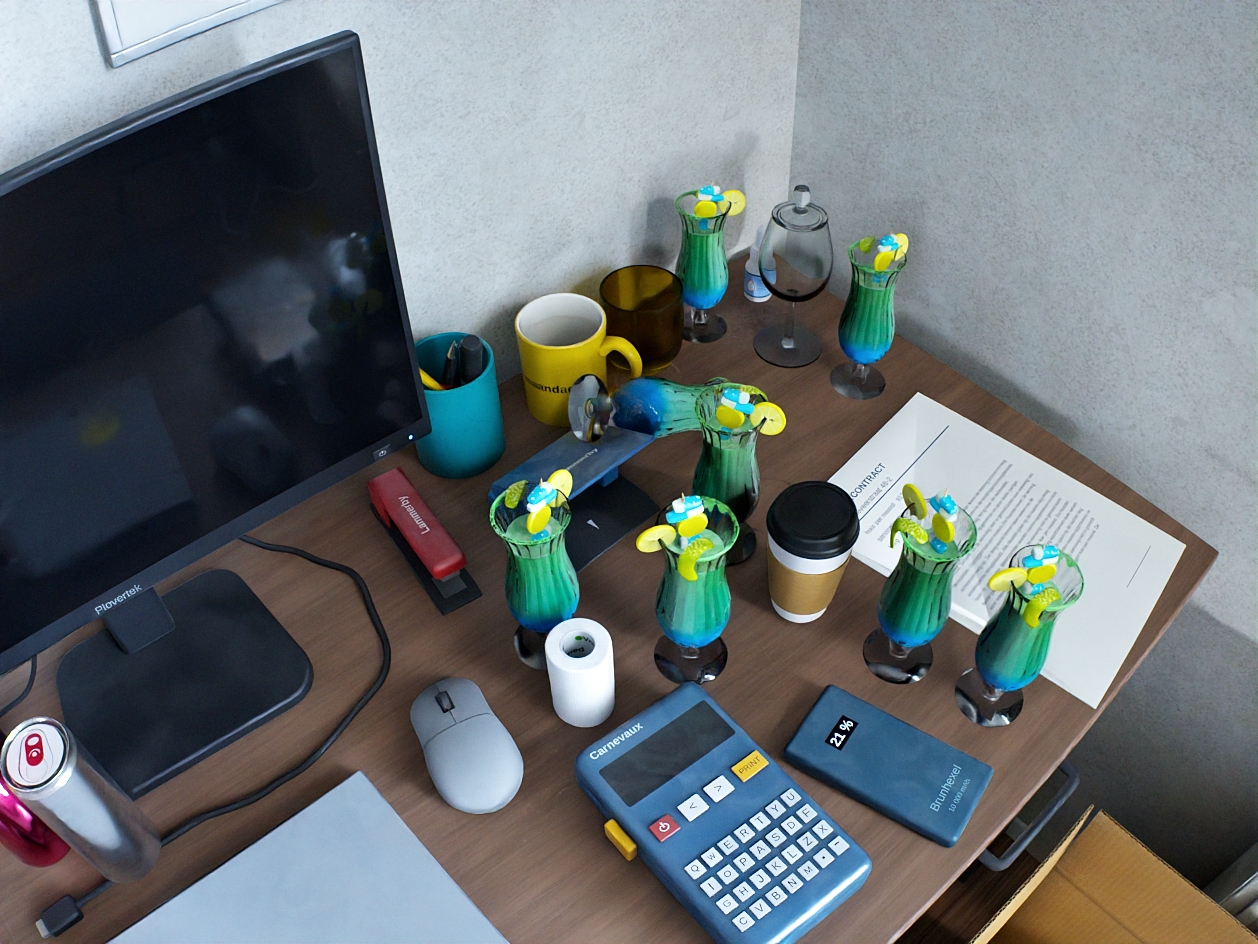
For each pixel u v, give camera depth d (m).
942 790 0.631
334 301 0.621
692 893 0.566
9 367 0.486
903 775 0.640
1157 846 1.103
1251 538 0.811
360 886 0.586
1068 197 0.812
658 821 0.595
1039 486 0.842
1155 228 0.754
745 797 0.607
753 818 0.595
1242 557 0.829
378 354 0.671
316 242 0.586
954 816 0.616
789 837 0.587
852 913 0.588
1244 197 0.667
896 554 0.794
